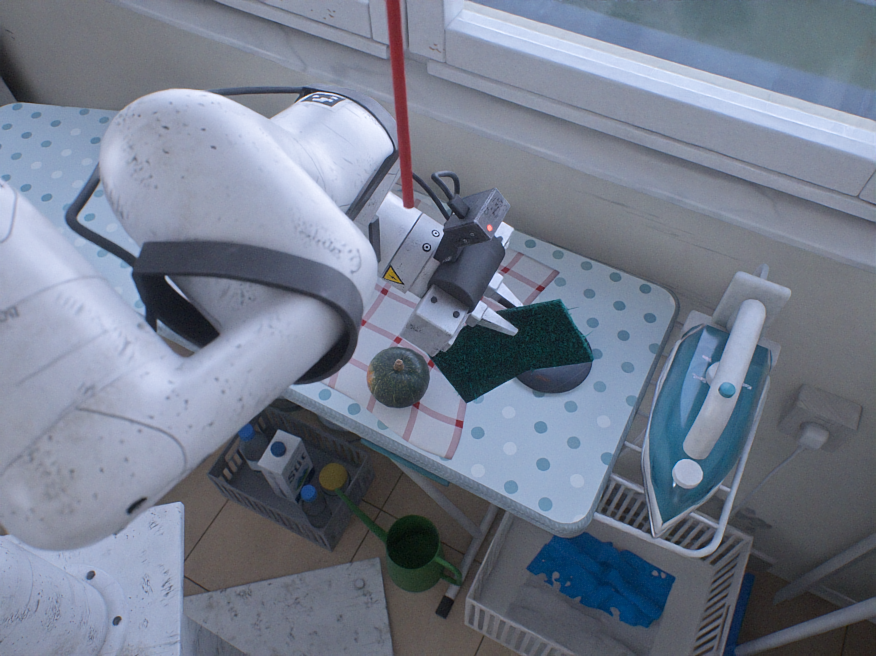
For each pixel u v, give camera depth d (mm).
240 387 280
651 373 858
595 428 817
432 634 1515
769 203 820
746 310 750
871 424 1043
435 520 1647
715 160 818
